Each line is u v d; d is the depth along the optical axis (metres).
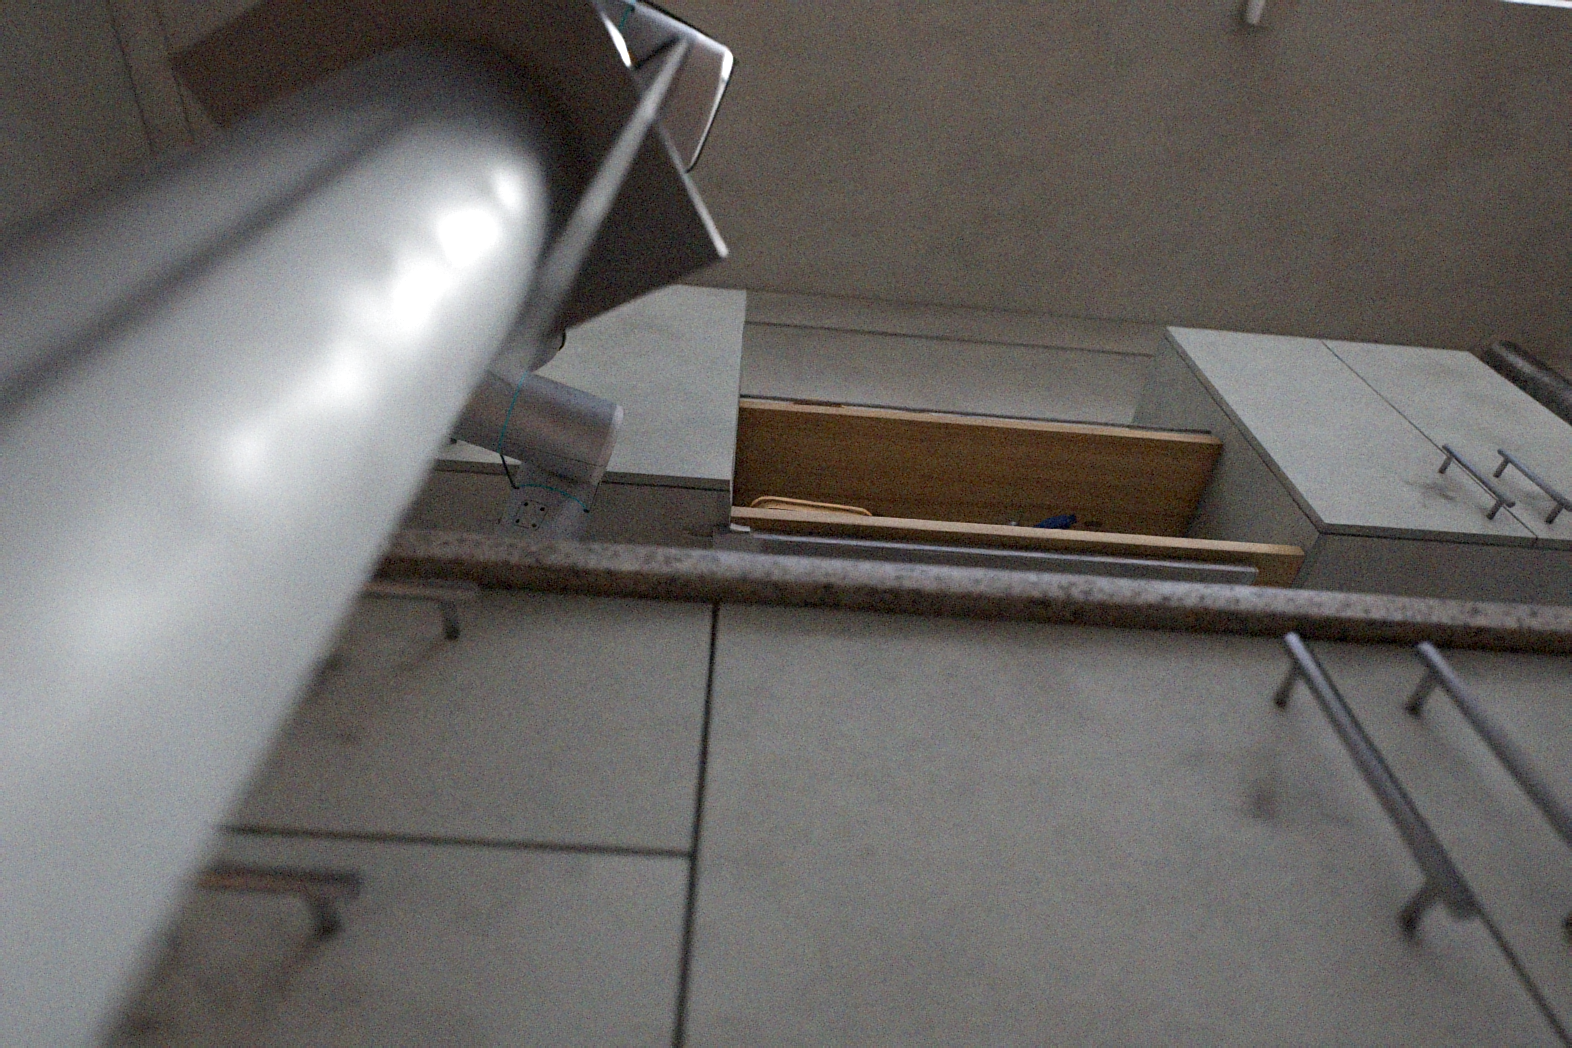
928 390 2.238
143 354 0.205
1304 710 0.616
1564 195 2.331
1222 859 0.514
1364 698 0.631
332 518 0.239
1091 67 2.158
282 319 0.244
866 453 1.645
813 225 2.379
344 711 0.546
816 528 1.340
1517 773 0.532
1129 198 2.337
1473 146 2.261
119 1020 0.397
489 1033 0.406
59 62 1.897
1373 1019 0.446
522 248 0.414
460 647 0.597
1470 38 2.121
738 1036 0.415
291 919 0.440
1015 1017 0.432
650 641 0.617
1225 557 1.372
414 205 0.328
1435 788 0.570
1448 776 0.579
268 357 0.232
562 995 0.423
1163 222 2.373
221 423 0.210
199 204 0.258
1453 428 1.627
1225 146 2.262
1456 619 0.679
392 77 0.400
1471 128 2.237
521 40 0.484
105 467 0.182
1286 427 1.573
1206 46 2.132
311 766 0.512
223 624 0.193
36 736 0.150
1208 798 0.549
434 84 0.411
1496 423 1.659
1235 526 1.576
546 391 1.025
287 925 0.438
